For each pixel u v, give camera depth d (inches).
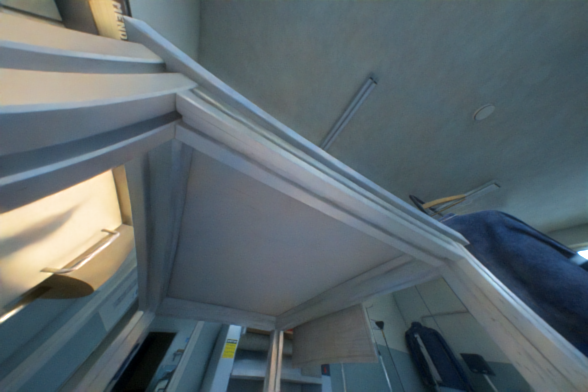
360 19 58.25
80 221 16.67
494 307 10.73
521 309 10.07
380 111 74.29
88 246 19.25
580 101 74.63
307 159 8.70
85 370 133.21
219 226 13.88
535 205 106.94
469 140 82.31
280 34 60.59
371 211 9.42
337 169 9.75
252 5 57.41
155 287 18.28
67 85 3.88
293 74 66.94
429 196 104.54
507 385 113.14
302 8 57.15
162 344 308.30
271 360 27.52
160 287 18.63
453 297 139.26
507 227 42.50
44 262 16.15
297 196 8.89
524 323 9.68
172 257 16.82
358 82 67.94
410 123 77.32
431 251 12.45
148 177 8.93
